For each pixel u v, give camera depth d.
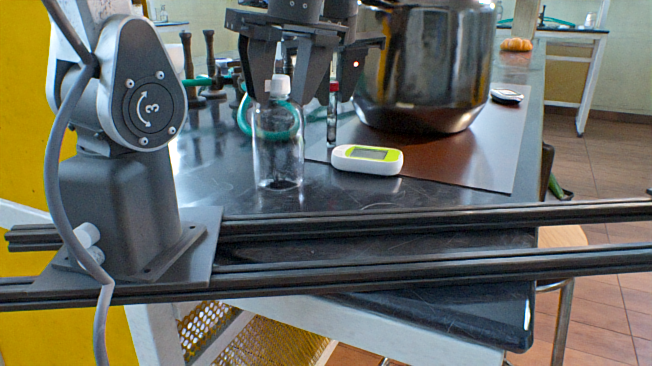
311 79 0.532
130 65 0.293
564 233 0.763
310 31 0.503
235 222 0.431
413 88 0.694
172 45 1.339
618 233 2.107
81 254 0.276
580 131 3.486
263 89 0.498
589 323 1.529
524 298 0.360
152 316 0.520
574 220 0.470
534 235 0.457
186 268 0.349
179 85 0.326
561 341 0.733
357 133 0.766
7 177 0.550
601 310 1.592
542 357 1.385
